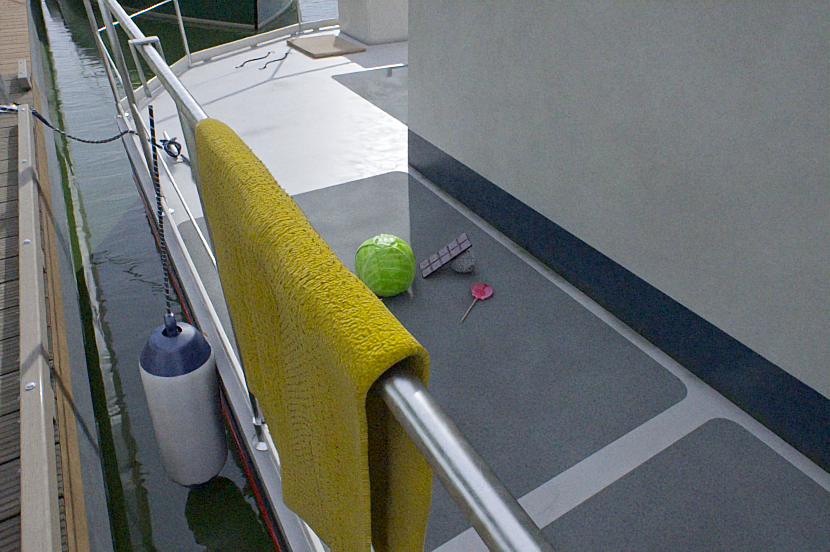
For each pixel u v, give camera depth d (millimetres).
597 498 1070
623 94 1286
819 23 910
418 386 308
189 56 3464
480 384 1310
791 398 1146
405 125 2706
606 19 1265
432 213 1986
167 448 1376
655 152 1257
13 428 1185
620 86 1286
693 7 1083
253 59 3637
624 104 1292
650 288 1387
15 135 2524
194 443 1368
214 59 3646
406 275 1514
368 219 1943
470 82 1784
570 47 1382
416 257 1750
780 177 1036
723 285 1207
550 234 1661
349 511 478
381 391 317
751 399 1229
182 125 747
